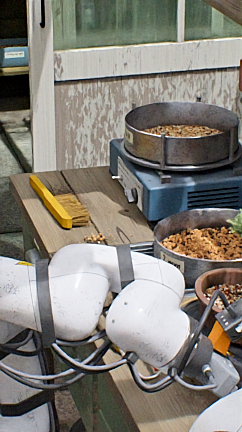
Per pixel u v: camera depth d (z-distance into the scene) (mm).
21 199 2701
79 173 2849
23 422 1604
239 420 1085
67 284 1407
